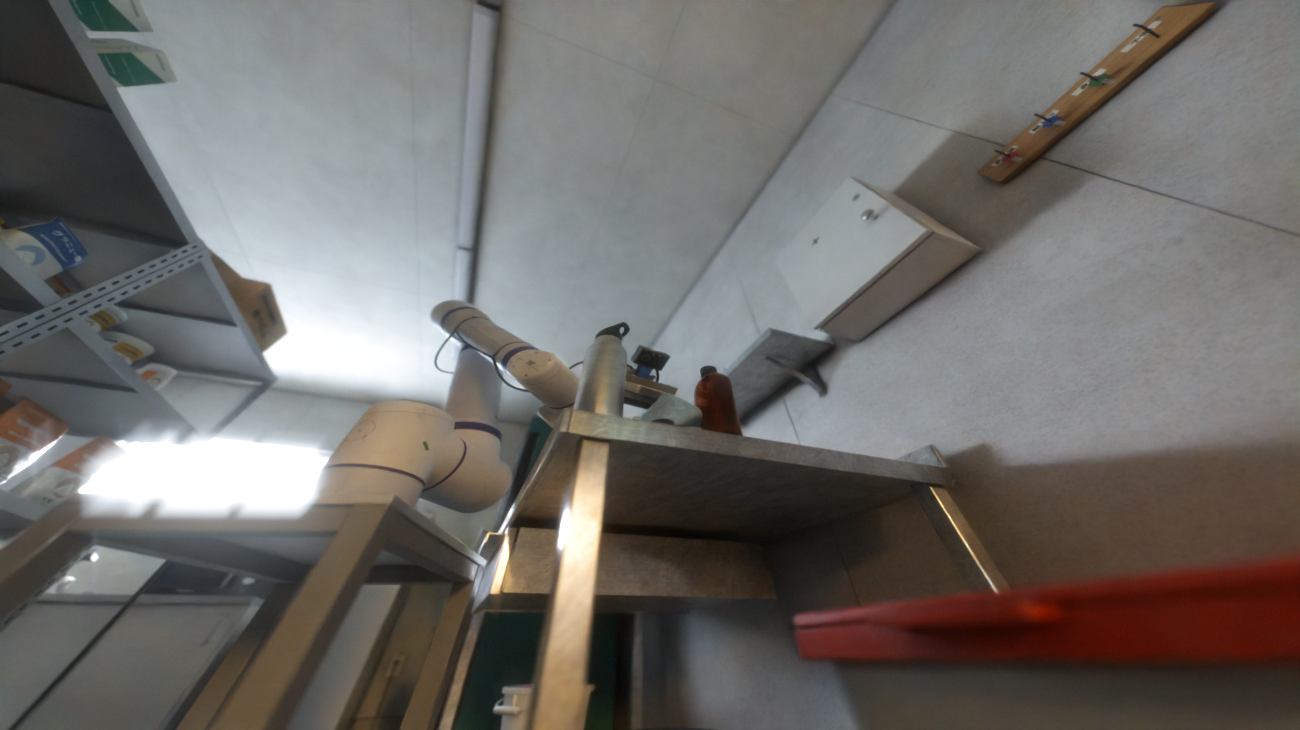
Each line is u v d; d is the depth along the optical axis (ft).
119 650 6.110
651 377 2.892
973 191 3.041
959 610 0.695
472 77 5.388
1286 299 1.573
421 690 1.978
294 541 1.908
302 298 8.862
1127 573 1.718
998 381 2.440
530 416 13.394
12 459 3.430
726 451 1.866
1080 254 2.263
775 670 3.281
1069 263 2.298
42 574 1.288
